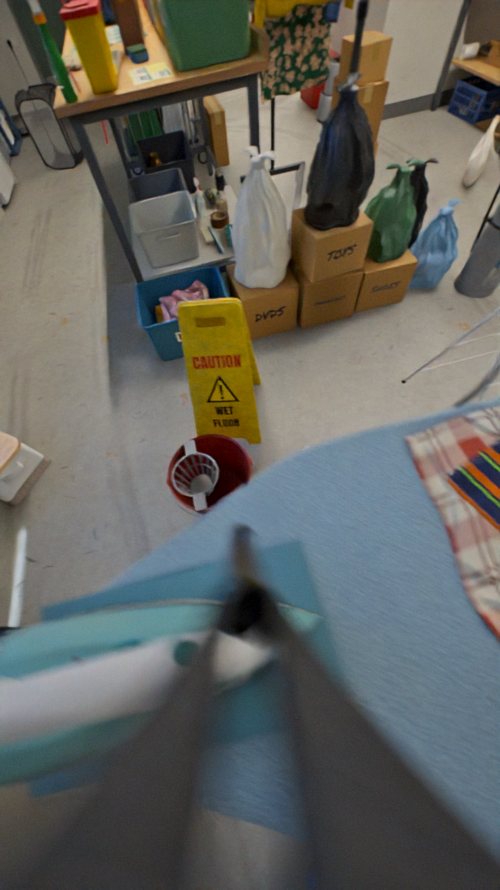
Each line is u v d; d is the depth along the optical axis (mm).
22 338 1913
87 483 1394
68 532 1295
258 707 269
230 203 1990
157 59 1225
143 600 318
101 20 987
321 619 294
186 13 998
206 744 51
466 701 261
